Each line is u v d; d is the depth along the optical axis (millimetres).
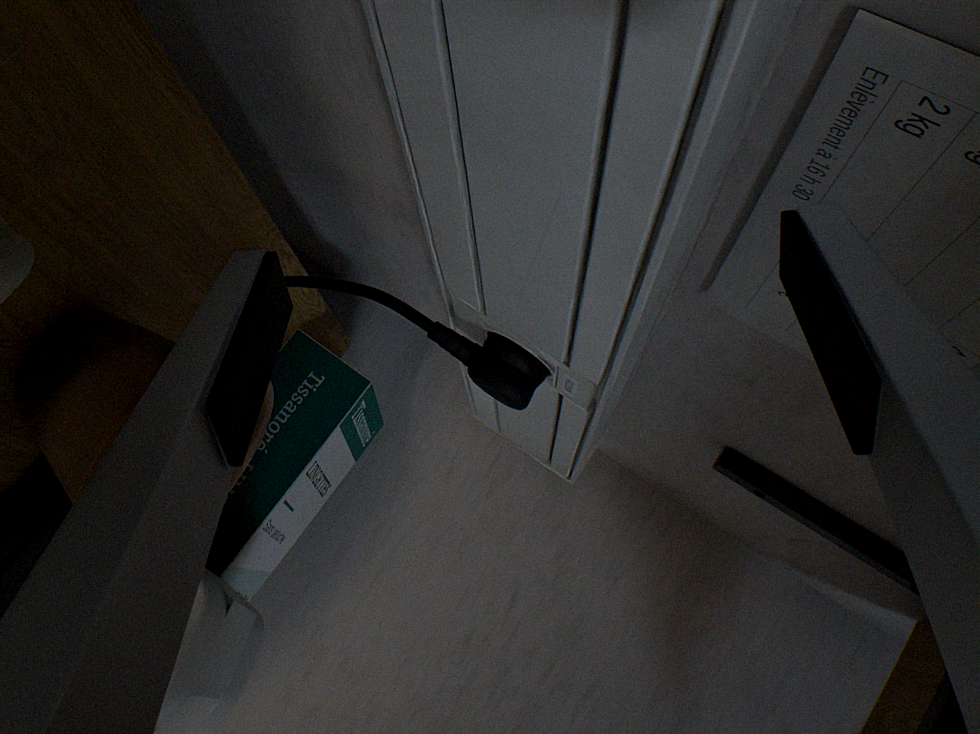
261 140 664
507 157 263
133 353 403
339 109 490
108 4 356
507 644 708
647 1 163
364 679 720
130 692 79
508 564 741
